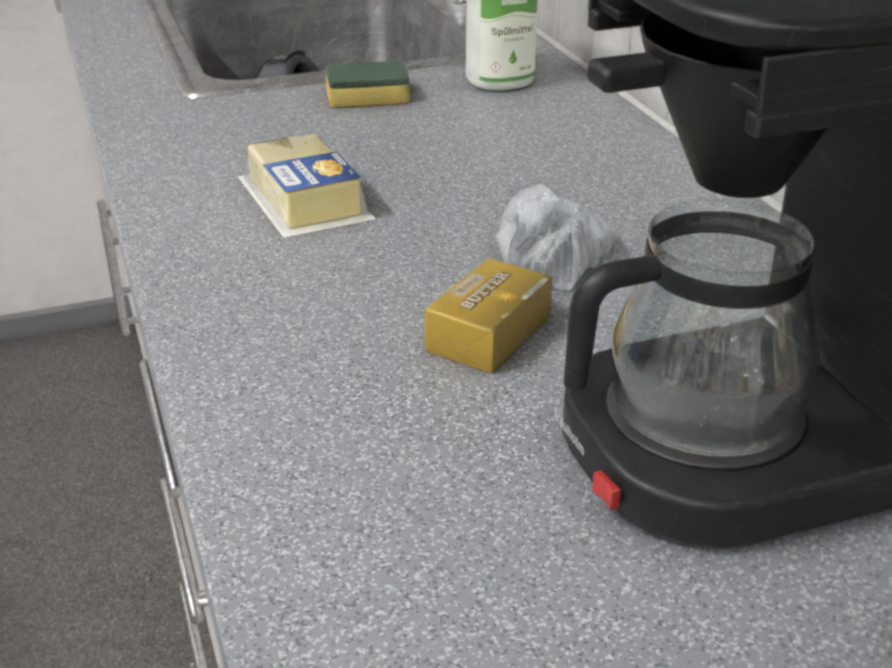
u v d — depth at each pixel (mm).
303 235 1080
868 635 659
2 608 1921
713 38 562
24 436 2321
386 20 1881
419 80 1435
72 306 2640
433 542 725
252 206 1133
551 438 816
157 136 1283
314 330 938
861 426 761
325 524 739
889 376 744
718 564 708
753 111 557
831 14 548
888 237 721
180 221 1105
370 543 724
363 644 654
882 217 723
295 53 1594
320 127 1305
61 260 2583
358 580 697
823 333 803
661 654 647
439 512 749
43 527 2091
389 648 651
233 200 1144
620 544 723
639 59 621
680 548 720
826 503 718
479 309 888
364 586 692
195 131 1296
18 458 2260
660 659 644
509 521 742
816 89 554
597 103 1368
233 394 862
